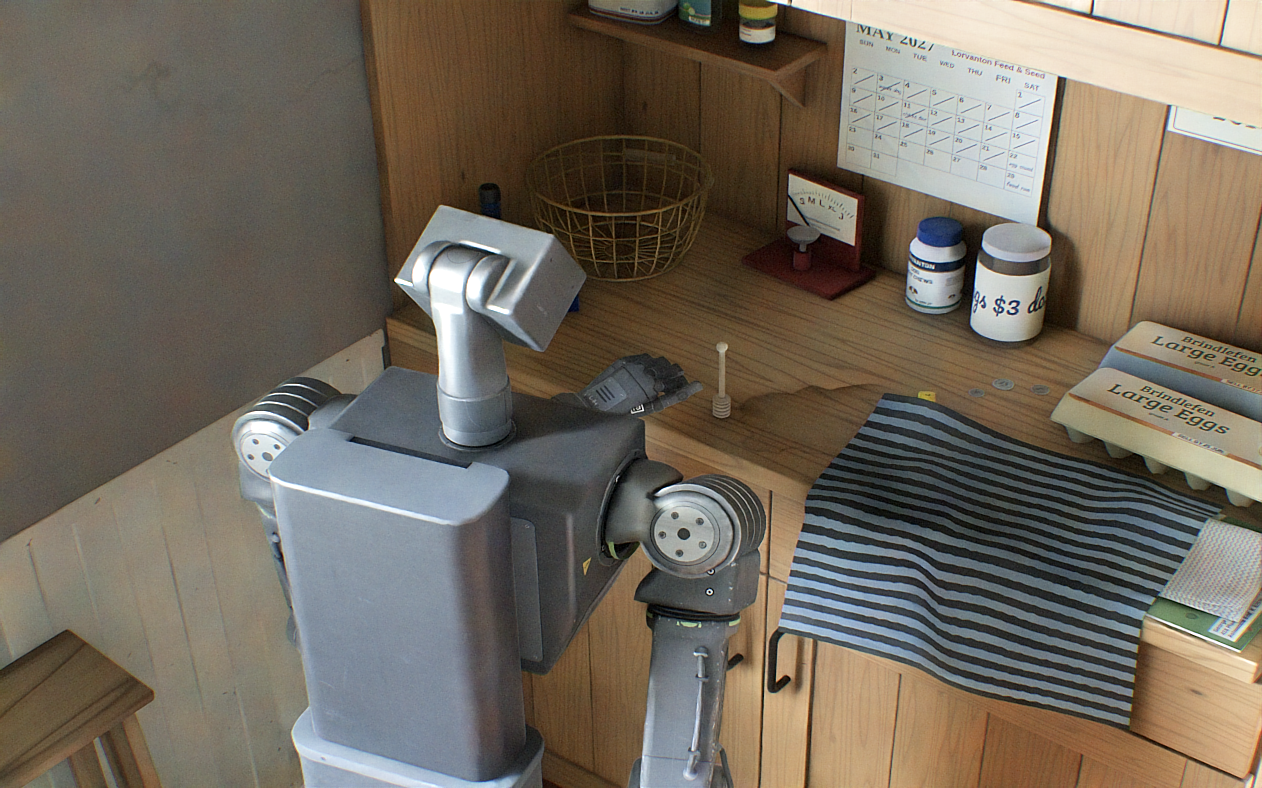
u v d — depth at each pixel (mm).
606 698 2667
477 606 1670
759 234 2650
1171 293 2323
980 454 2211
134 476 2262
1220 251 2252
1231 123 2139
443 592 1660
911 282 2463
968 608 2088
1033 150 2323
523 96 2520
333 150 2312
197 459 2341
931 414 2234
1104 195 2307
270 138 2222
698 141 2654
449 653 1707
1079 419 2189
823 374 2356
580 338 2429
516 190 2588
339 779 1860
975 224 2445
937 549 2084
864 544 2142
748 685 2446
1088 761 2158
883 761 2376
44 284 2047
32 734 2150
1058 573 2025
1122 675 2020
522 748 1845
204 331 2263
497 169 2538
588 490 1737
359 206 2388
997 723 2215
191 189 2158
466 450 1786
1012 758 2231
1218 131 2154
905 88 2388
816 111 2502
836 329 2443
